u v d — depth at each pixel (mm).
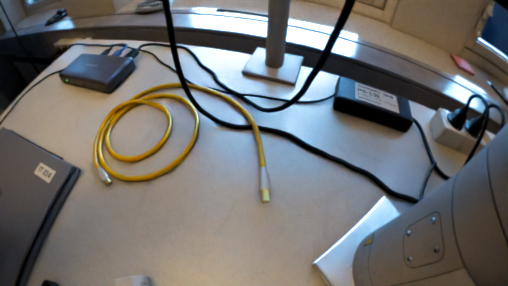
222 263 215
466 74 438
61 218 235
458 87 391
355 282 182
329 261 200
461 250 70
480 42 440
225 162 288
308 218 242
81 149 303
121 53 444
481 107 352
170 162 289
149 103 347
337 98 322
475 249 61
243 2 616
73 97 383
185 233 234
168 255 218
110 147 297
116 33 598
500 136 62
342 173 275
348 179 269
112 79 367
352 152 293
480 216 62
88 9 683
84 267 201
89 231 228
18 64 1133
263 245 226
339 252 205
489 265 52
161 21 549
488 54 437
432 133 313
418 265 102
